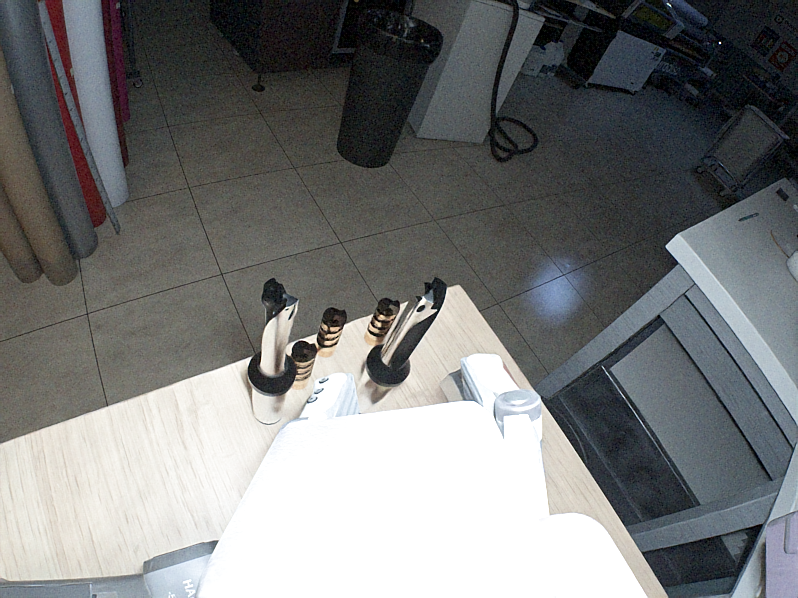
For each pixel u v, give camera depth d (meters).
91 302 1.138
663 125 3.941
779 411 0.460
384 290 1.483
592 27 2.876
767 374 0.445
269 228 1.501
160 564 0.158
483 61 1.813
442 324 0.333
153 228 1.358
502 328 1.534
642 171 2.871
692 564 0.702
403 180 1.877
